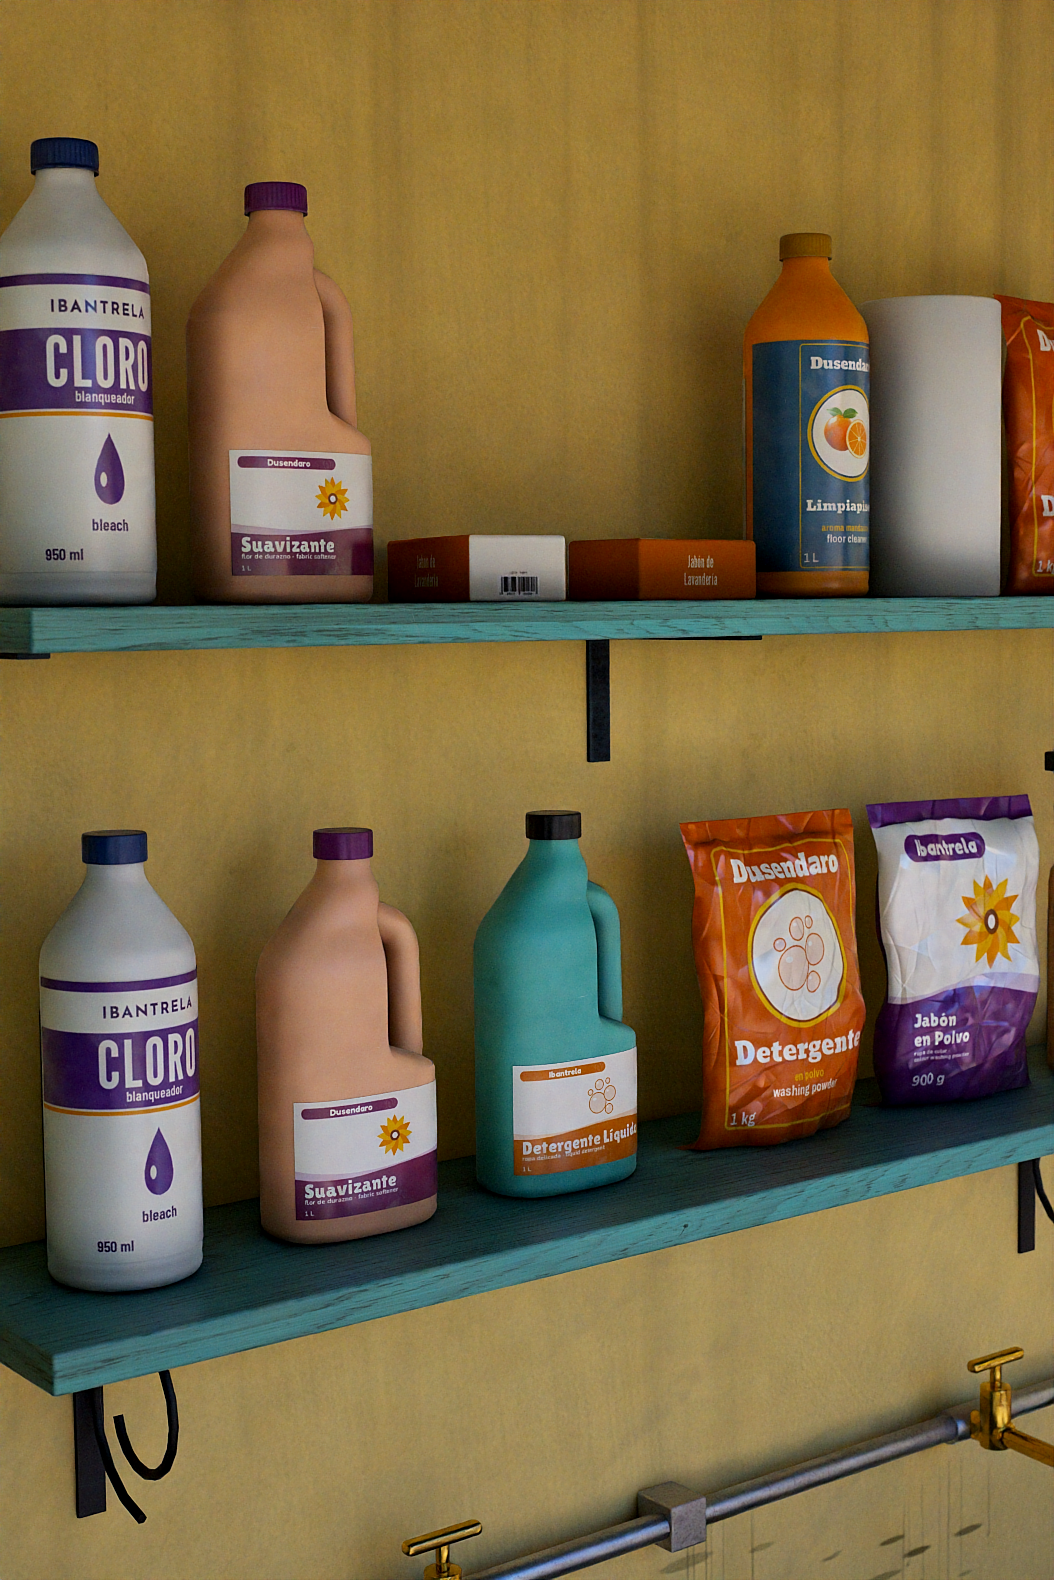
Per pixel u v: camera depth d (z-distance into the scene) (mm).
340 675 1525
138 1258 1294
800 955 1629
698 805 1732
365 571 1381
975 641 1915
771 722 1774
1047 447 1775
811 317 1591
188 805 1460
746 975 1611
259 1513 1524
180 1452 1484
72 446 1242
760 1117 1620
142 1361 1225
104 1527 1452
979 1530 1985
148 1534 1473
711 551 1548
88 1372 1205
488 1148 1499
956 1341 1952
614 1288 1708
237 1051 1493
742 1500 1748
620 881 1688
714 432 1720
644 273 1668
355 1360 1565
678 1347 1752
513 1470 1658
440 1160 1600
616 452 1662
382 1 1515
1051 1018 1868
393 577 1478
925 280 1852
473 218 1571
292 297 1332
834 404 1596
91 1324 1243
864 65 1795
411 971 1439
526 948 1475
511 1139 1486
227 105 1448
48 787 1399
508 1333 1647
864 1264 1875
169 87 1422
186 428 1443
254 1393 1516
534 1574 1623
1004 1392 1880
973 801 1791
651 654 1694
